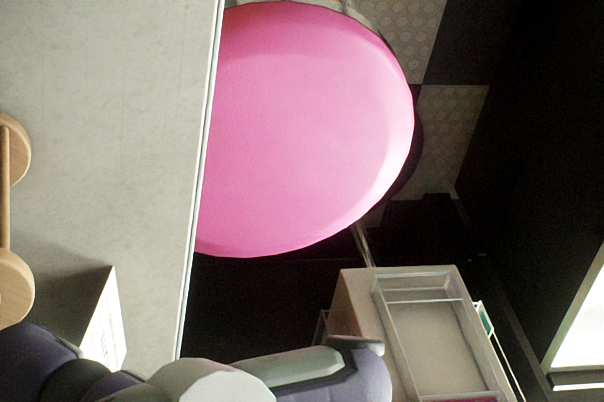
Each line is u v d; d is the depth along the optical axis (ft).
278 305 6.293
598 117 5.109
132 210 2.277
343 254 6.700
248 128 3.284
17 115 2.032
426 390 4.649
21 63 1.951
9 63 1.945
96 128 2.095
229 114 3.228
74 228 2.277
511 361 5.806
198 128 2.153
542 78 5.646
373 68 3.251
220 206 3.503
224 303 6.230
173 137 2.155
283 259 6.567
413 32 5.866
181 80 2.057
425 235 6.823
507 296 6.118
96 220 2.274
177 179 2.241
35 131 2.068
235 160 3.367
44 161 2.126
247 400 0.448
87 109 2.057
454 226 6.619
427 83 6.158
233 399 0.445
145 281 2.448
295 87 3.211
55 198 2.203
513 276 6.035
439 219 6.649
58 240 2.292
